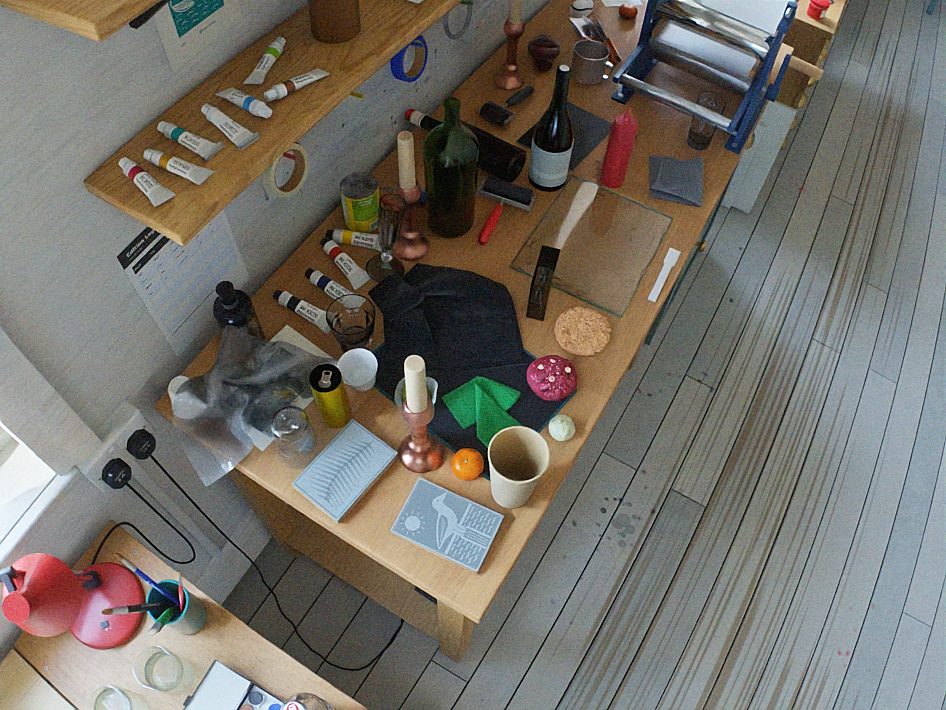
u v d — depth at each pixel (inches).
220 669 42.76
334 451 45.49
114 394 44.63
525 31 71.84
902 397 90.71
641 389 90.20
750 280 100.35
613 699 70.44
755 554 78.95
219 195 33.58
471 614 41.08
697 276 100.30
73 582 35.84
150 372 47.19
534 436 41.11
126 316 42.40
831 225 107.17
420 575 42.16
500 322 51.73
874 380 92.03
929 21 147.67
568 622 74.63
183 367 50.51
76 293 37.56
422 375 36.92
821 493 83.09
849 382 91.72
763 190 110.45
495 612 75.03
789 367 92.67
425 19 42.04
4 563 39.29
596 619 74.85
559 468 46.14
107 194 33.59
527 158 61.24
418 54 55.11
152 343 45.99
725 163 62.13
